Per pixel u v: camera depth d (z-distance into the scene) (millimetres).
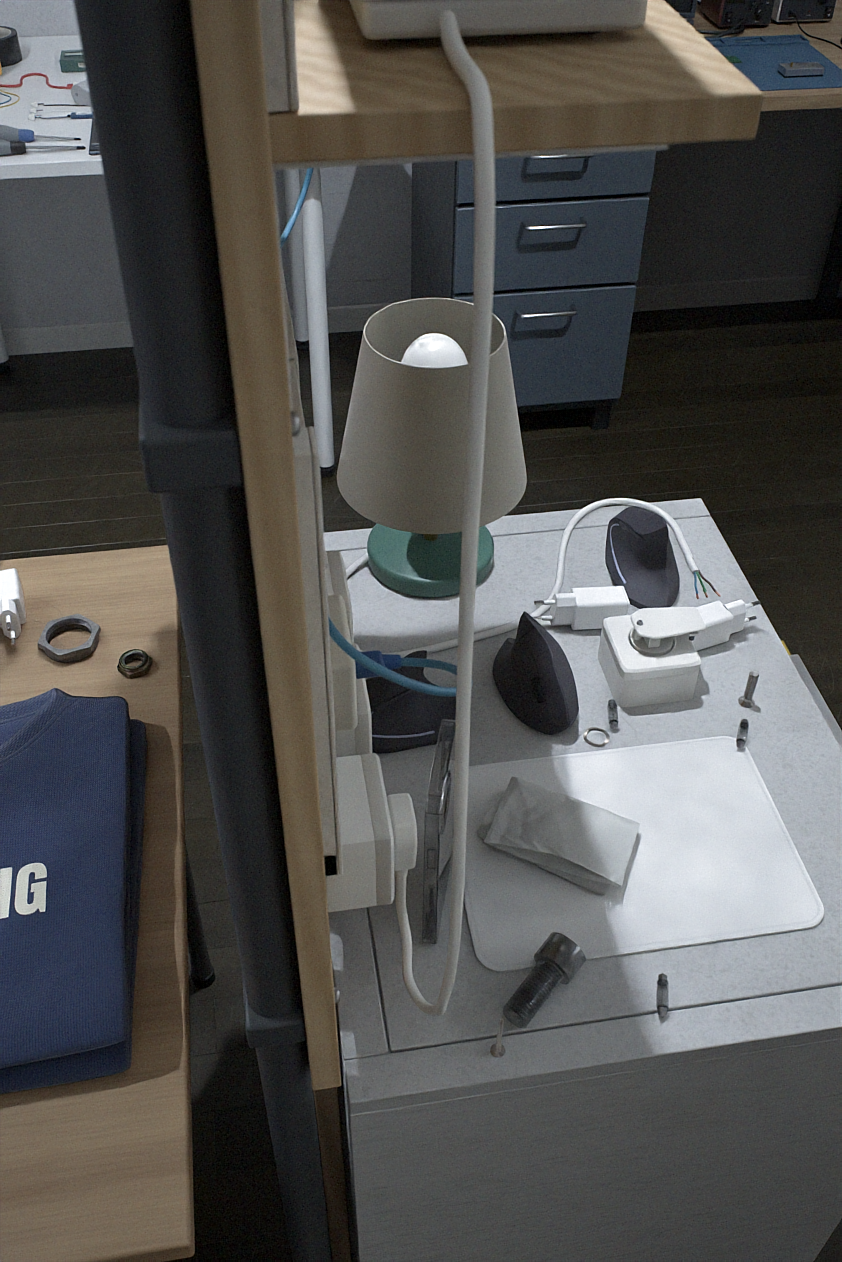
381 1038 789
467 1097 779
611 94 396
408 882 880
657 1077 806
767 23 2530
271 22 359
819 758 975
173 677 1089
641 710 1012
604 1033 794
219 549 442
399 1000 810
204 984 1691
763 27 2548
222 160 338
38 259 2828
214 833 1898
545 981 797
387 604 1107
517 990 801
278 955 636
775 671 1049
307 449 471
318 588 516
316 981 645
